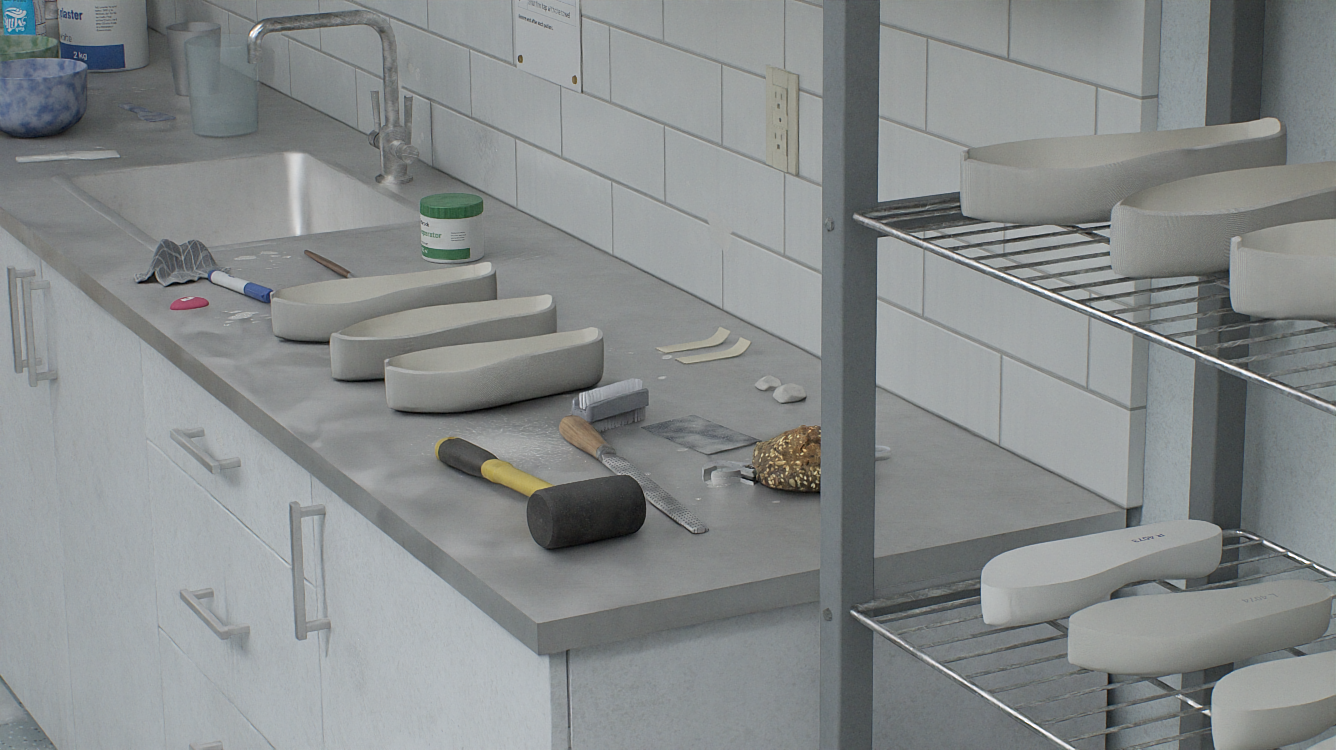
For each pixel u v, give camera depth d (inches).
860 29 91.61
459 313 131.44
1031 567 95.41
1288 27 99.06
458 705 109.72
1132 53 105.91
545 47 151.47
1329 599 92.64
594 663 102.07
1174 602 92.20
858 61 91.87
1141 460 110.01
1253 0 98.37
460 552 106.48
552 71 151.10
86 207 159.53
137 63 198.50
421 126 168.86
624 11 142.90
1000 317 116.27
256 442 127.42
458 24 161.84
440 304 134.58
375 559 115.74
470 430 120.48
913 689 108.76
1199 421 103.02
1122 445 109.90
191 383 134.95
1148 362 109.02
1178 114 105.25
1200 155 91.11
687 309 138.16
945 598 99.10
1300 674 86.56
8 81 174.69
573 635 100.46
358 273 145.25
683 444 118.17
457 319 131.53
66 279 152.53
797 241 130.41
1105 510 110.18
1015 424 116.37
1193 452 103.60
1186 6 103.96
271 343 133.28
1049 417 114.10
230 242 172.09
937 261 119.97
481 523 109.48
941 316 120.28
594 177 148.65
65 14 197.04
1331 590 101.17
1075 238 110.80
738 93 133.48
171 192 169.65
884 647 107.66
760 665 105.32
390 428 120.85
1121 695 113.69
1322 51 97.65
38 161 170.77
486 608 103.67
